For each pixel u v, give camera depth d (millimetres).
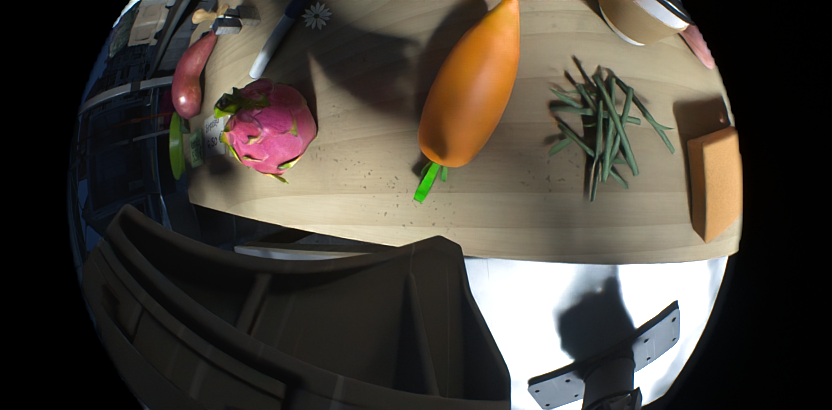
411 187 206
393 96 197
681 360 103
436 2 161
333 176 242
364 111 212
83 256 756
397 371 58
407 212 212
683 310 122
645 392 137
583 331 195
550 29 130
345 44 207
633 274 164
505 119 162
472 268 244
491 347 64
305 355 51
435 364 66
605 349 182
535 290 217
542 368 223
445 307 85
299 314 59
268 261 52
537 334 222
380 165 215
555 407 209
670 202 109
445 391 60
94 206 2466
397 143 204
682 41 63
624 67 110
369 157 219
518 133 160
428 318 78
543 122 150
